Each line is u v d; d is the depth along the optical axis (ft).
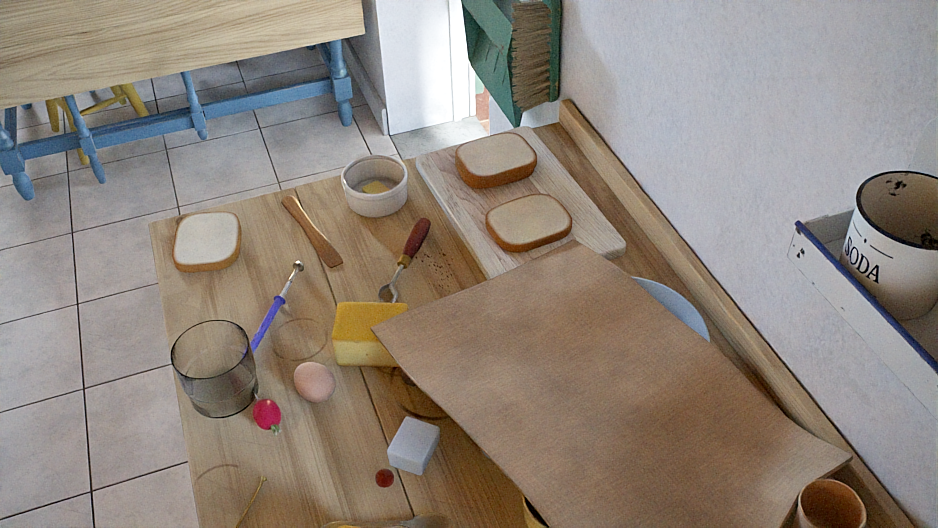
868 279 2.214
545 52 4.464
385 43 8.619
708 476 2.966
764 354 3.266
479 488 3.045
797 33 2.695
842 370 2.932
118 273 7.975
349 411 3.289
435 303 3.465
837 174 2.691
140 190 8.811
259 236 3.990
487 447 2.882
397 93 9.051
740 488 2.936
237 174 8.956
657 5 3.436
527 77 4.593
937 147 2.268
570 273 3.617
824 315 2.945
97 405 6.927
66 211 8.608
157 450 6.615
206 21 7.955
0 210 8.644
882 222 2.363
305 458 3.147
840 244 2.470
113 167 9.087
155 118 8.733
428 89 9.153
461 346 3.295
